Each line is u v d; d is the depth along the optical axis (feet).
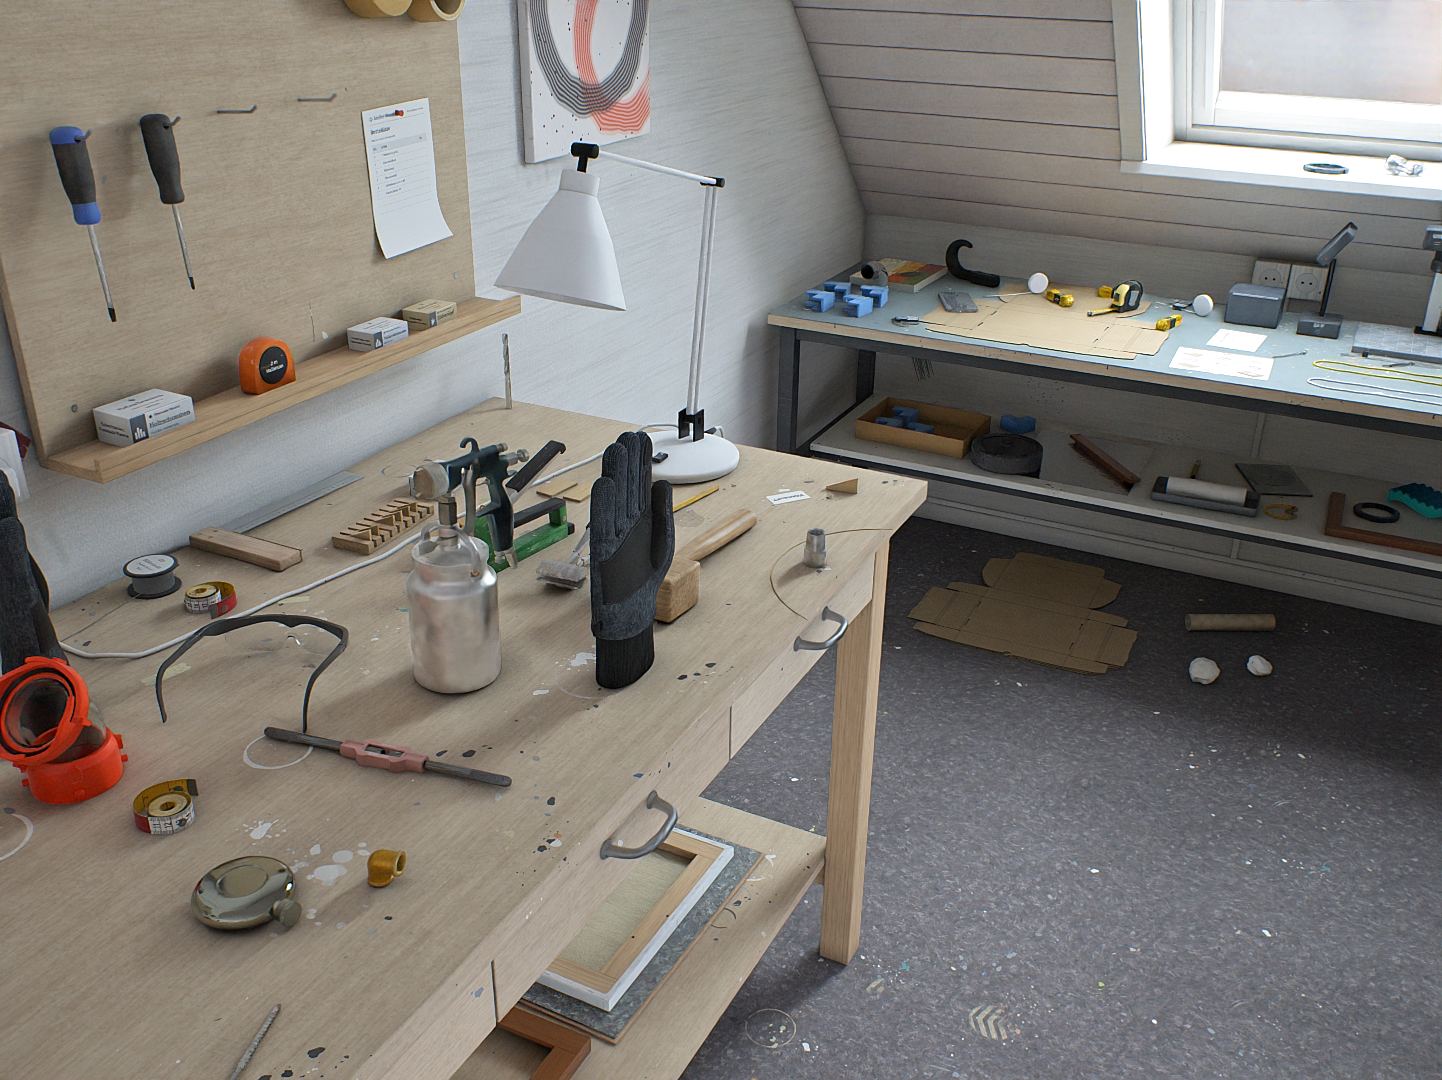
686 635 5.132
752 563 5.709
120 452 4.936
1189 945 7.847
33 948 3.548
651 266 9.012
